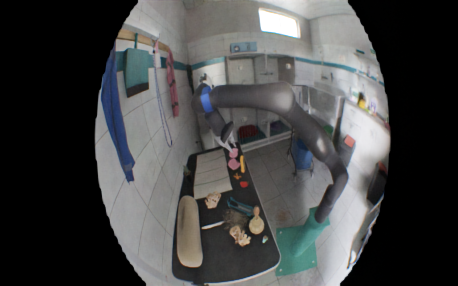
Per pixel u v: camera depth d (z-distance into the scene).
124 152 0.220
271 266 0.309
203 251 0.382
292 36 1.967
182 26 1.176
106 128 0.124
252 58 1.978
